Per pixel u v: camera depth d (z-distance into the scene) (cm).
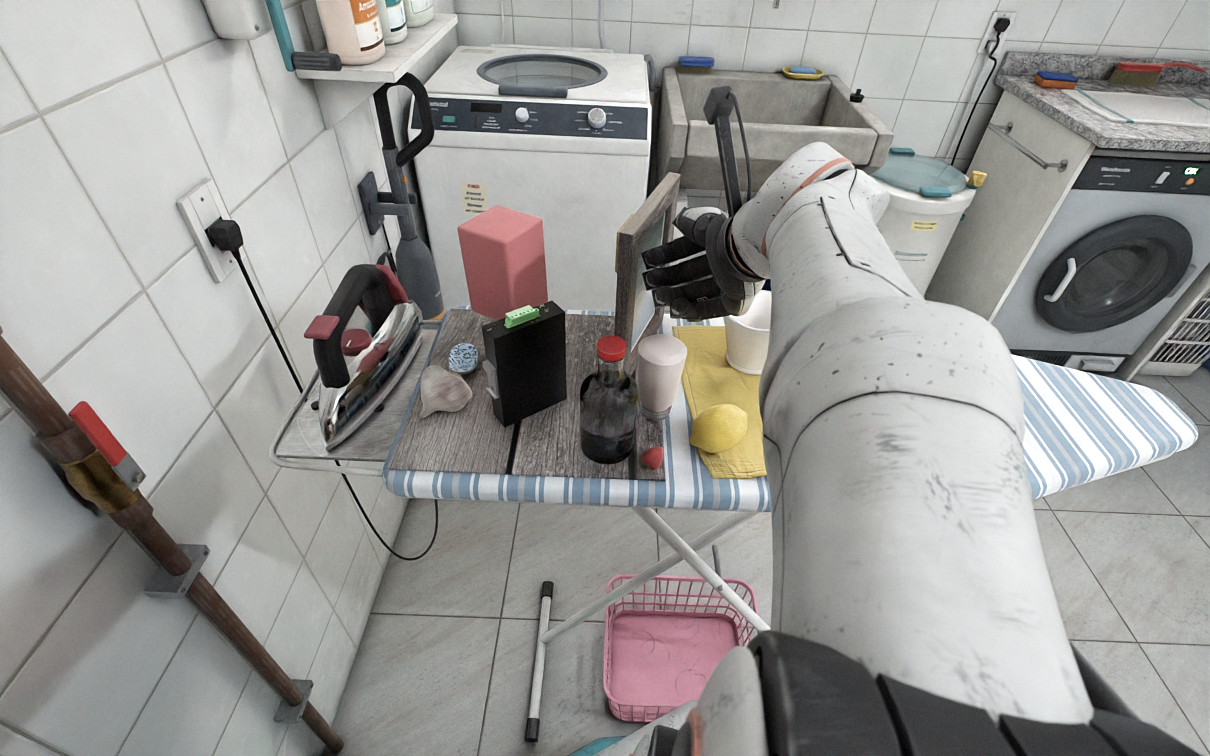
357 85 105.7
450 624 142.1
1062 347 214.3
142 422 70.0
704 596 140.5
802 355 17.9
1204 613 152.1
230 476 87.0
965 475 13.8
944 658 10.9
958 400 15.2
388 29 110.6
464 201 159.3
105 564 65.6
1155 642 145.7
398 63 103.2
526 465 66.9
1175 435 75.3
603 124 146.9
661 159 192.6
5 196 53.1
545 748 123.2
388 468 65.9
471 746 122.9
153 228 70.4
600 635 141.5
